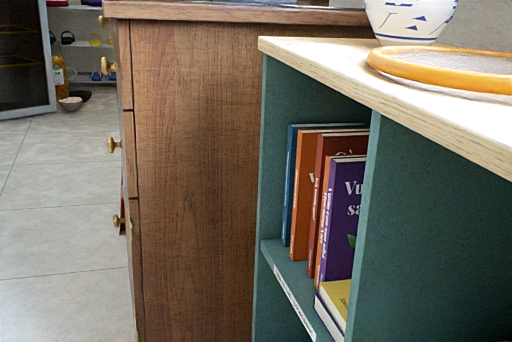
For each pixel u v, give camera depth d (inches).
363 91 19.56
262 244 36.31
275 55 29.24
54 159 95.85
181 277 42.61
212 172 39.96
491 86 17.18
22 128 112.41
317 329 27.72
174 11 34.05
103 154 99.92
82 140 107.12
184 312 43.98
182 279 42.71
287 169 34.22
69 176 88.62
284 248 35.77
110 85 156.76
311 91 33.67
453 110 15.95
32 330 51.13
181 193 39.84
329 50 27.71
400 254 21.88
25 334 50.52
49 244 66.89
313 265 32.05
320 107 34.28
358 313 22.42
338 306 26.82
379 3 28.27
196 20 34.70
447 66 19.57
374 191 20.27
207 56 36.55
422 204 21.23
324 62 23.61
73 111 127.29
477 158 13.74
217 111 38.26
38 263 62.53
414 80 19.15
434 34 28.96
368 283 21.95
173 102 37.05
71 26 147.90
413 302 23.16
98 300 56.32
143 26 34.56
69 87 152.17
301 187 32.26
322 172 29.75
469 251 23.02
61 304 55.29
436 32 28.92
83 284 58.98
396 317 23.19
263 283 38.22
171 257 41.65
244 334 46.77
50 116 122.41
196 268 42.72
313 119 34.46
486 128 14.13
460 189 21.53
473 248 23.02
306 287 31.42
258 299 38.63
